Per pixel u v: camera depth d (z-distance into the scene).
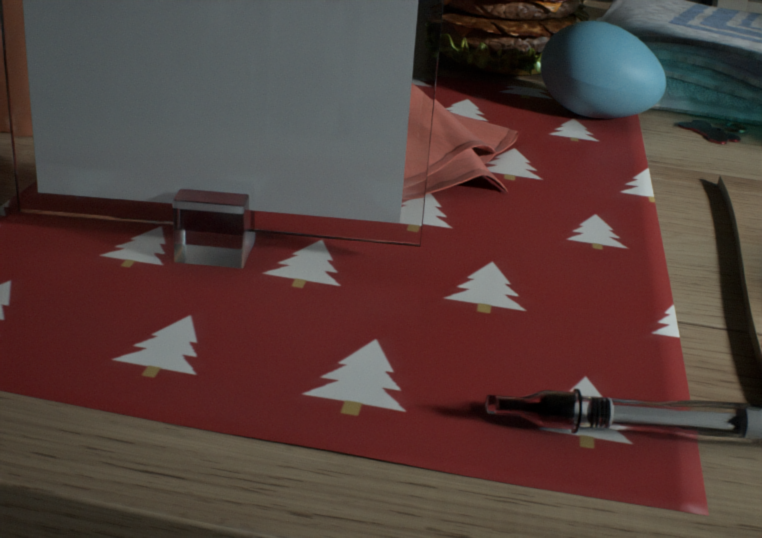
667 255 0.443
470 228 0.452
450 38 0.670
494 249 0.434
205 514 0.272
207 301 0.376
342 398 0.325
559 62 0.586
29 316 0.357
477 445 0.308
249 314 0.370
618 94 0.580
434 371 0.344
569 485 0.293
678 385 0.347
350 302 0.383
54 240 0.412
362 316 0.374
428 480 0.292
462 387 0.336
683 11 0.781
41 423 0.302
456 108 0.607
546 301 0.395
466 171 0.483
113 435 0.299
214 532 0.270
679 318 0.391
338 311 0.376
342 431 0.308
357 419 0.315
